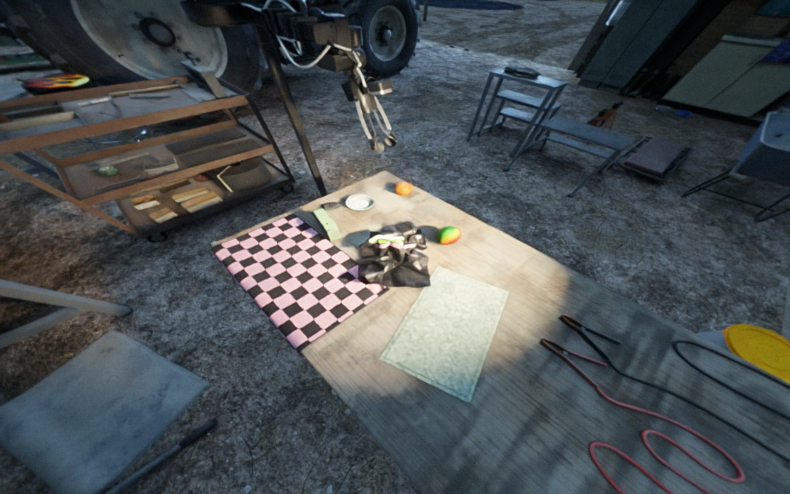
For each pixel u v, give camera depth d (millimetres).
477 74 4217
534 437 438
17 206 1741
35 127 1020
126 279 1384
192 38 2177
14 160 2107
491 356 527
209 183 1795
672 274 1529
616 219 1853
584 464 417
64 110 1142
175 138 1590
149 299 1309
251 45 2355
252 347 1166
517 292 633
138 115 1042
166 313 1262
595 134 1790
